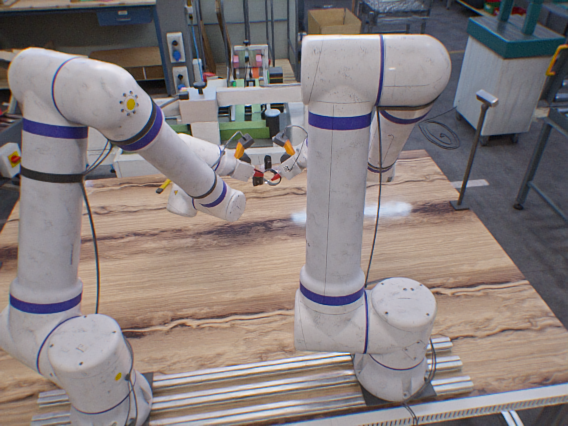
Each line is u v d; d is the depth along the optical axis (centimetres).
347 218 99.7
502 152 368.5
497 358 135.8
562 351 137.3
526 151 368.9
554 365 133.6
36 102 95.5
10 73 97.2
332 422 121.7
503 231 291.8
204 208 143.9
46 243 104.1
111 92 88.9
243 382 131.2
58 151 98.9
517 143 379.3
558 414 142.4
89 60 93.1
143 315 151.3
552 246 279.8
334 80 87.1
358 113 90.5
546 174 342.1
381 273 164.2
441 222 186.3
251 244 178.1
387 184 208.7
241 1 489.6
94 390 104.1
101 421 111.3
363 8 523.3
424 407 124.5
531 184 292.6
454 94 459.1
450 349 137.2
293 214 192.5
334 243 102.0
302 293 111.7
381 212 192.4
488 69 350.7
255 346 140.7
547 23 570.1
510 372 132.1
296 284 160.8
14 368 136.6
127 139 97.9
